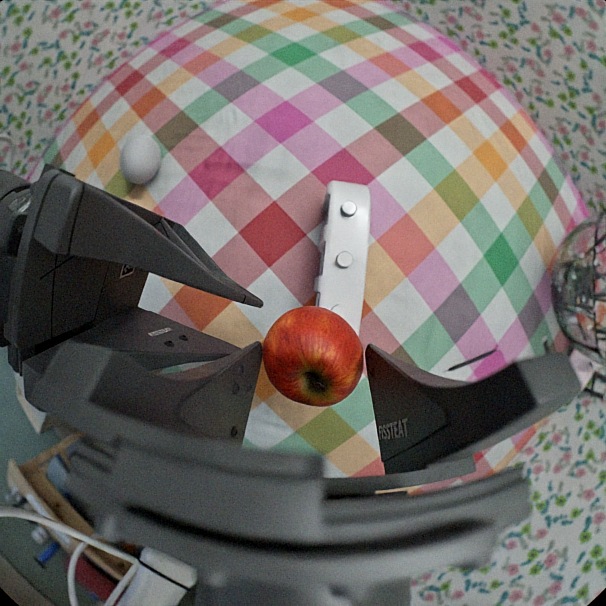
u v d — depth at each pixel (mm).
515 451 292
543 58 146
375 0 274
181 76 284
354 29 279
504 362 289
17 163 241
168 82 284
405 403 79
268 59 282
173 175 288
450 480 294
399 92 282
